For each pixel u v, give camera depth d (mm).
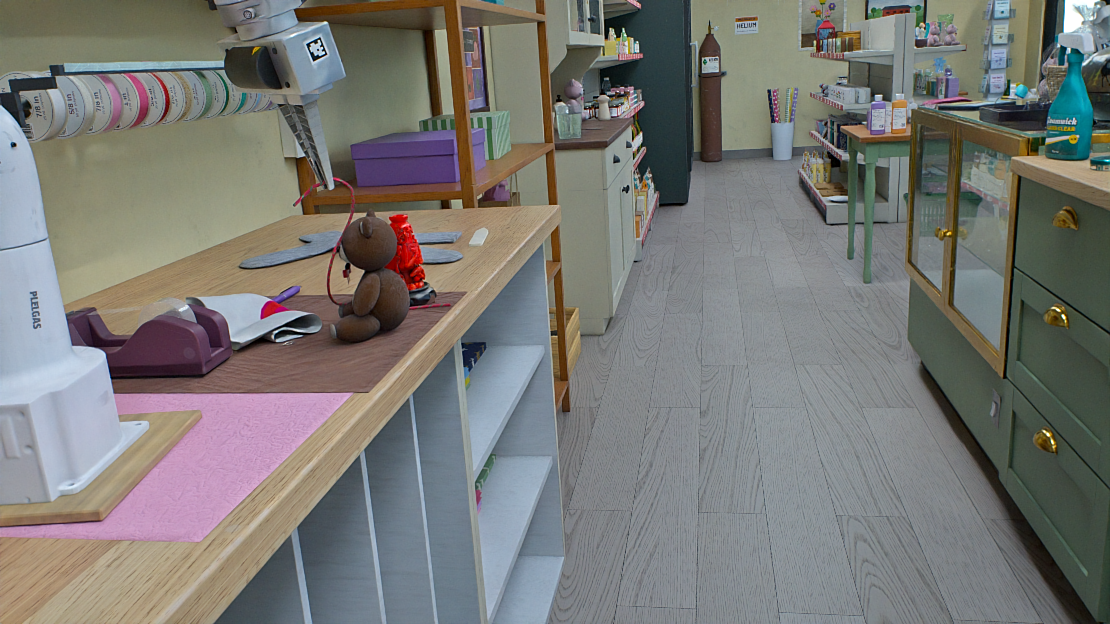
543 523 2076
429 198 1989
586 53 5092
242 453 727
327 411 805
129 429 756
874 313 4158
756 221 6555
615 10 6977
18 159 646
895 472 2622
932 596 2032
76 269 1320
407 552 1137
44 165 1261
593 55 5088
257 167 1851
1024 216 2108
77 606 527
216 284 1350
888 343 3735
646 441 2947
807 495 2523
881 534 2299
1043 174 1923
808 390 3287
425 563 1137
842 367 3496
